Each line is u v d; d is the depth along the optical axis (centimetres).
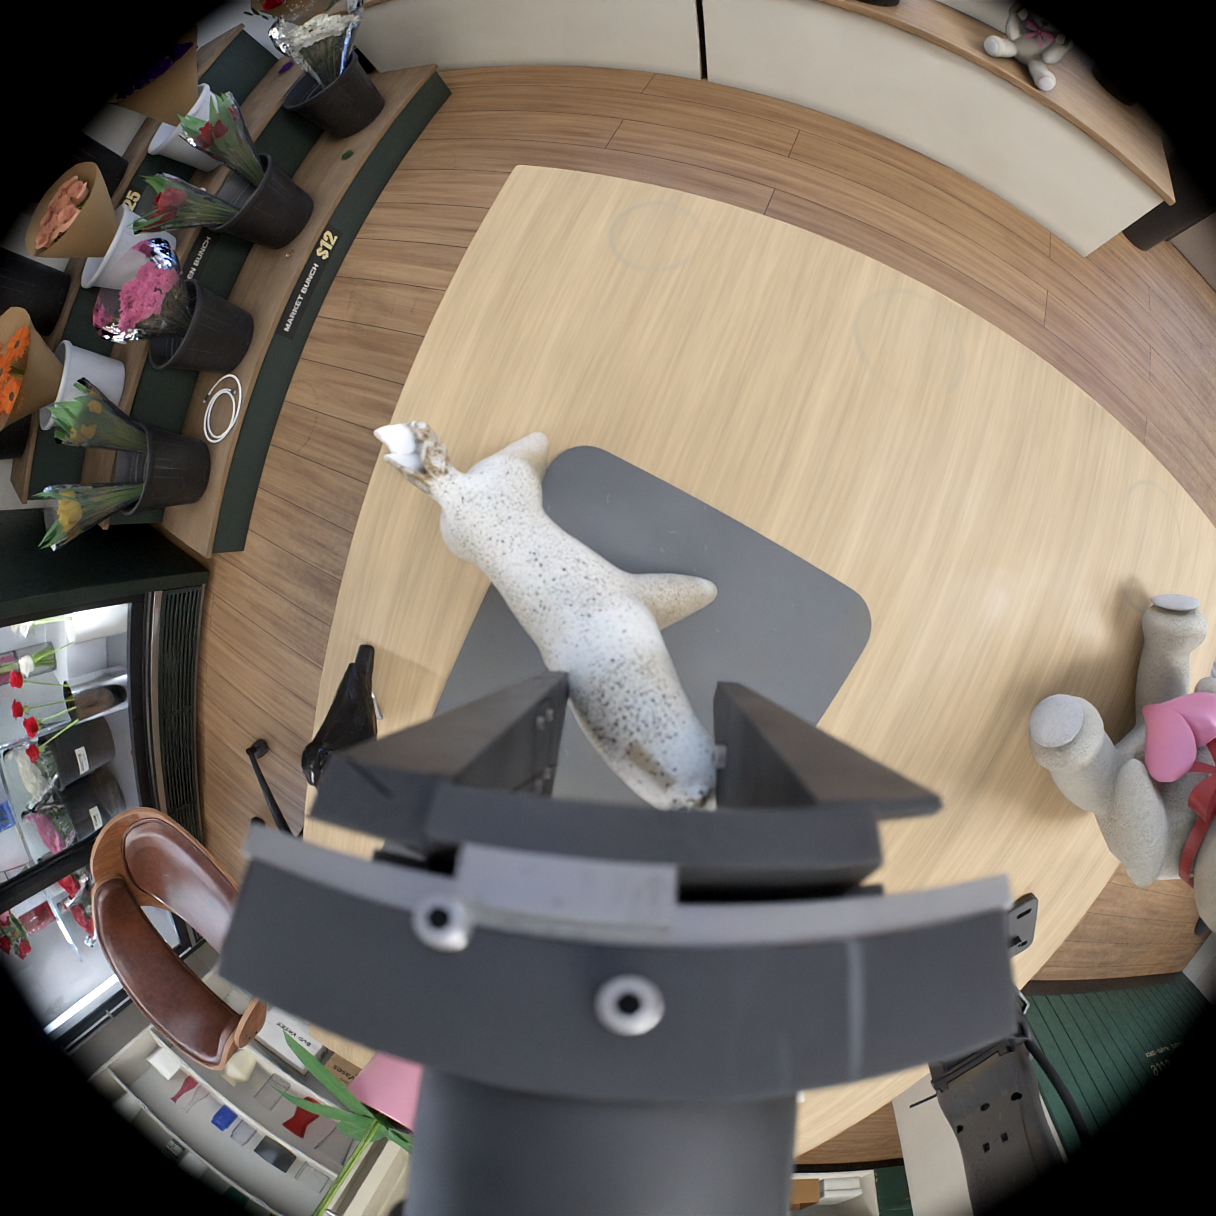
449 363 30.5
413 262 105.6
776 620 29.1
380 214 105.1
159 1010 57.7
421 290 106.3
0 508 68.3
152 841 73.1
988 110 51.3
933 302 25.1
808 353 27.1
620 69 88.8
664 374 28.6
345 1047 45.3
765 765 8.5
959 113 58.1
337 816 5.4
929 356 25.7
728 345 27.8
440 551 32.2
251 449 112.0
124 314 57.0
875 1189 101.6
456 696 32.9
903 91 61.2
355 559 33.4
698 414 28.7
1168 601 20.6
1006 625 27.0
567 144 95.4
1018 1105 10.8
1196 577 22.7
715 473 29.0
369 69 95.8
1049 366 24.0
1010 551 26.4
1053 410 24.4
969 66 41.6
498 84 94.2
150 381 86.9
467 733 8.0
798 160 87.6
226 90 57.0
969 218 81.9
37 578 64.4
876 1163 123.7
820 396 27.4
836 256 25.8
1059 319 81.4
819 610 28.6
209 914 77.4
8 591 52.6
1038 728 24.3
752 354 27.7
